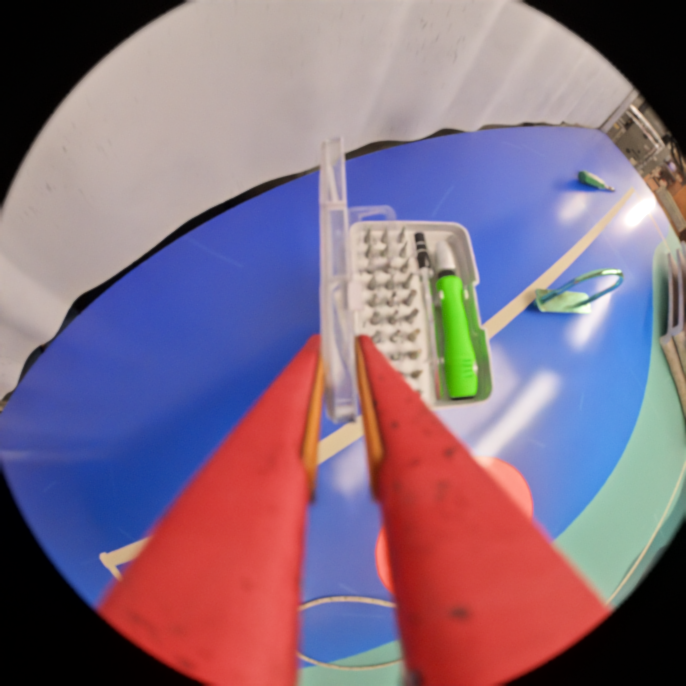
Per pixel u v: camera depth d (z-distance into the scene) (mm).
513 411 253
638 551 219
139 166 159
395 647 174
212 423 217
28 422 170
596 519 232
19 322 143
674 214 1700
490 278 285
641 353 307
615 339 300
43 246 134
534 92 305
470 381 150
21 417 167
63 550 133
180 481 199
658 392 298
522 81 277
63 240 149
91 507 169
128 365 215
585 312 279
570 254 320
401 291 168
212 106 159
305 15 107
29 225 104
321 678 148
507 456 241
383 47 168
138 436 202
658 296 359
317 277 259
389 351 160
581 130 494
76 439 185
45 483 157
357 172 298
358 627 180
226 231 260
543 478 239
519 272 294
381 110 266
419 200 298
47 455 169
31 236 114
